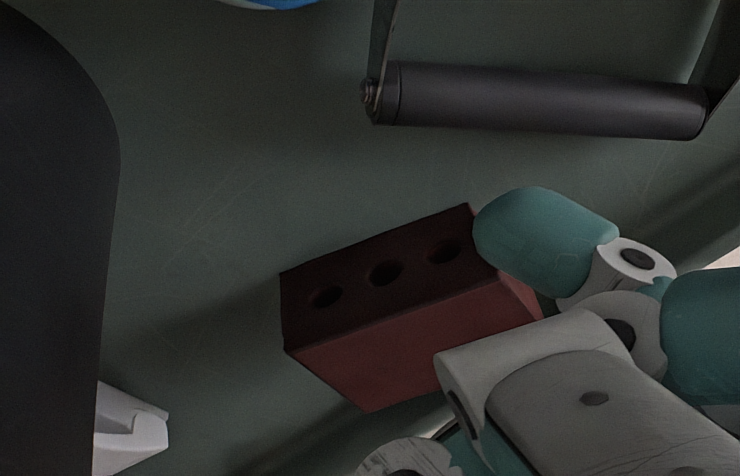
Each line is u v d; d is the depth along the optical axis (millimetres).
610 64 259
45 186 158
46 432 120
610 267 115
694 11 252
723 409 108
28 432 114
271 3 175
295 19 221
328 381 269
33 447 114
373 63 221
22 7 196
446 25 234
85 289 161
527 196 121
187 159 245
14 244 135
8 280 128
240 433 355
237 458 368
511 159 278
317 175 263
